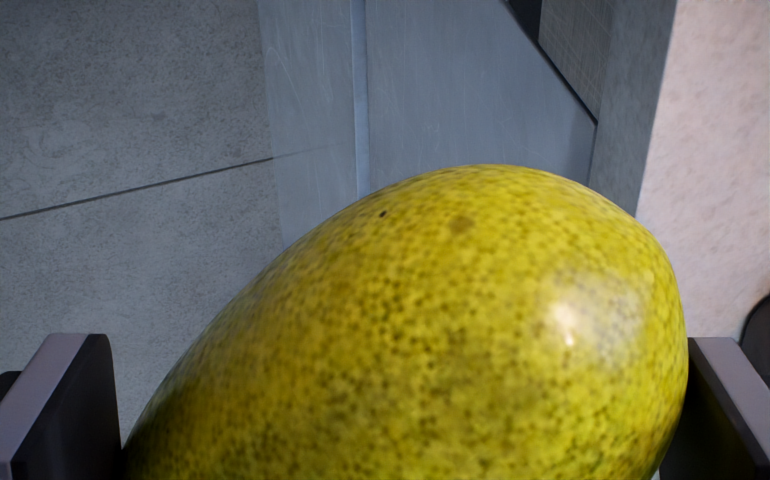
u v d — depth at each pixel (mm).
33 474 118
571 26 522
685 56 415
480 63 645
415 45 748
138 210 1518
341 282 128
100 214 1502
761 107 447
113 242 1542
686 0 397
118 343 1675
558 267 123
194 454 137
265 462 131
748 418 126
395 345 123
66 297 1581
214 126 1465
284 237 1448
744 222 494
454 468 123
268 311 134
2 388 140
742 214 490
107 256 1555
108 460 149
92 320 1627
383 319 123
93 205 1488
